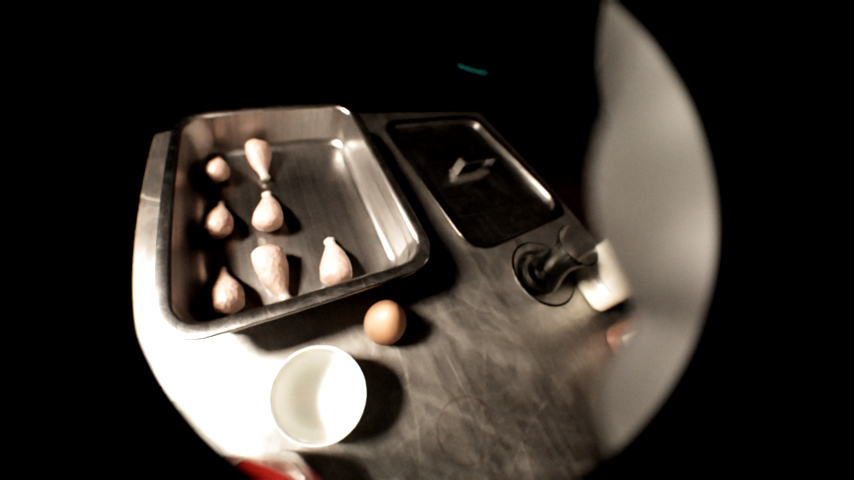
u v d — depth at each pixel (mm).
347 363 241
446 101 2670
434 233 392
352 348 270
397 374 266
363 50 2358
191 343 227
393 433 232
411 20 4400
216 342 236
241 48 2377
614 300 354
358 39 2514
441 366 282
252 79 2071
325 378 240
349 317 288
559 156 2619
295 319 272
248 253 299
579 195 2275
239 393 217
